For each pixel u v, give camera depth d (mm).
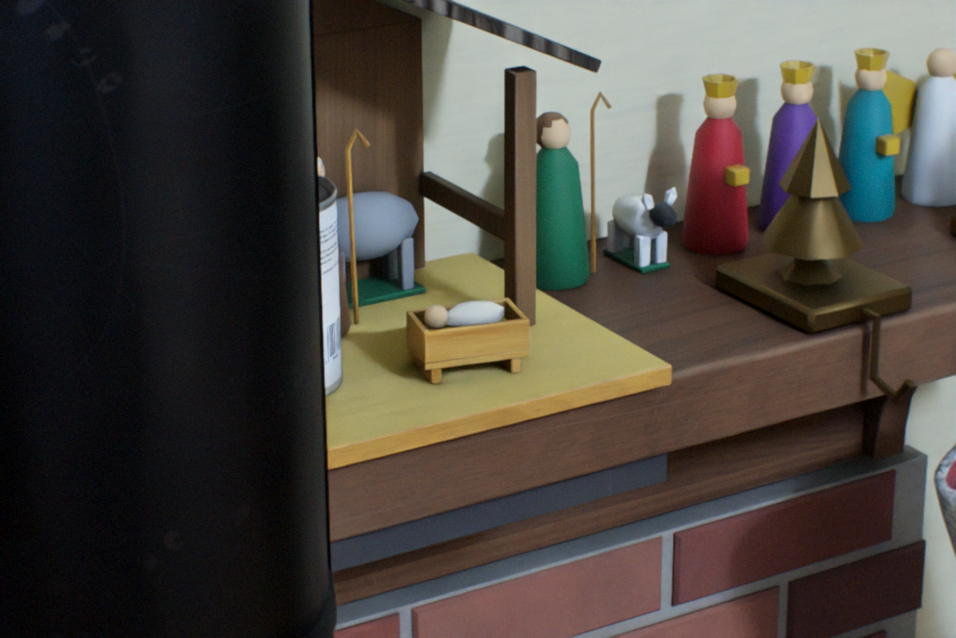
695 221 1467
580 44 1449
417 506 1220
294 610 831
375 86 1353
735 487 1616
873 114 1505
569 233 1399
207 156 743
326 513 939
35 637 794
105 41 715
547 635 1555
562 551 1559
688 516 1608
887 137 1507
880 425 1646
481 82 1419
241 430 785
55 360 753
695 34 1494
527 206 1292
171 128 733
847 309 1344
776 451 1625
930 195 1554
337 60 1334
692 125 1516
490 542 1515
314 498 834
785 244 1362
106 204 734
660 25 1477
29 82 718
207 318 762
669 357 1307
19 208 735
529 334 1309
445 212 1436
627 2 1457
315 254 817
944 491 1392
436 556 1495
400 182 1383
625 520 1571
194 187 744
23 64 716
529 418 1225
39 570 783
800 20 1536
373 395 1228
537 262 1406
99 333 750
